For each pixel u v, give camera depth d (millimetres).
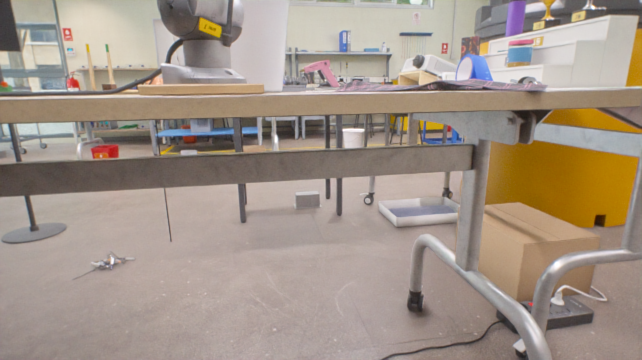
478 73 730
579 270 1259
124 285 1391
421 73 1926
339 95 421
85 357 1014
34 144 5366
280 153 715
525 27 1820
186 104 393
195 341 1072
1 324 1165
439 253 966
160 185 688
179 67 480
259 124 4395
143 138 5610
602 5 1636
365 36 5847
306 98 415
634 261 1521
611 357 985
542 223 1365
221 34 494
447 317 1167
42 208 2346
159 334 1106
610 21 1157
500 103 460
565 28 1323
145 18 5227
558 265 911
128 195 2615
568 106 479
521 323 676
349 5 5706
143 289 1360
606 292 1295
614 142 977
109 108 380
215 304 1258
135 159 669
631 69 1689
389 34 5908
